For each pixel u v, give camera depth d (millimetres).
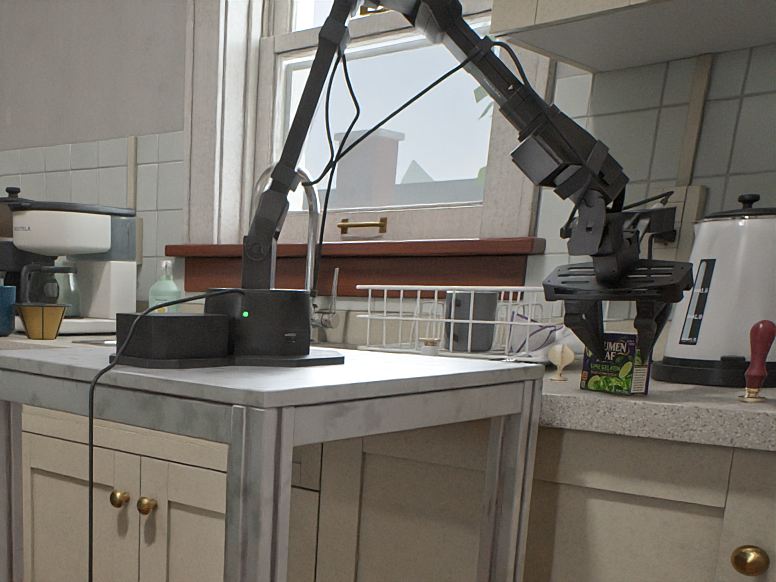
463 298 1527
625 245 1090
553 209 1743
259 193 1852
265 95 2275
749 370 1123
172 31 2308
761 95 1522
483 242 1781
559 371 1330
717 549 1116
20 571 1214
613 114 1661
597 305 1172
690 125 1574
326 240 2208
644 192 1641
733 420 1053
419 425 991
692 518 1128
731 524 1096
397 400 957
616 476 1170
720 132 1561
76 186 2602
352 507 1435
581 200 1045
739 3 1294
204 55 2227
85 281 2239
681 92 1591
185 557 1707
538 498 1246
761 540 1079
